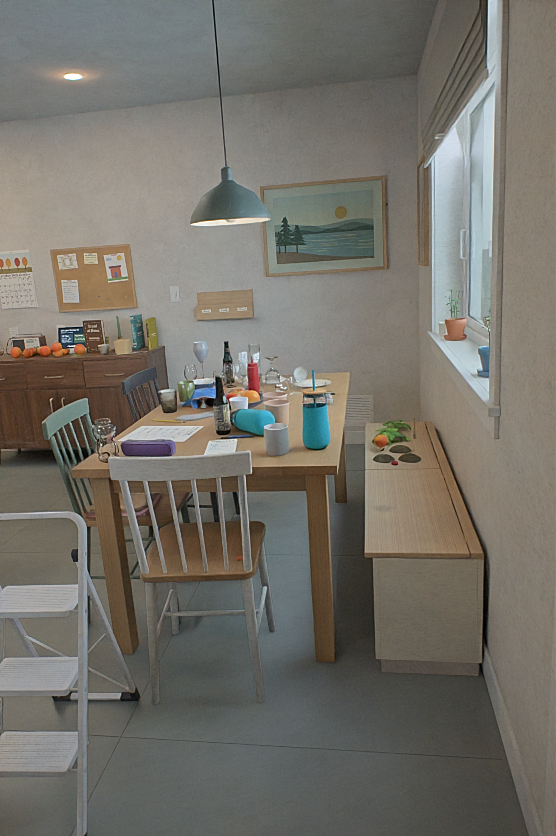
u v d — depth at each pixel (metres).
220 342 4.609
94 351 4.492
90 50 3.139
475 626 1.999
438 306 3.301
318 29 3.068
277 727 1.878
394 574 1.995
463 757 1.721
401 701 1.951
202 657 2.239
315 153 4.178
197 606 2.576
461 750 1.744
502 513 1.732
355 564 2.835
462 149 3.093
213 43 3.161
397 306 4.351
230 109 4.188
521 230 1.431
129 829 1.569
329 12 2.864
